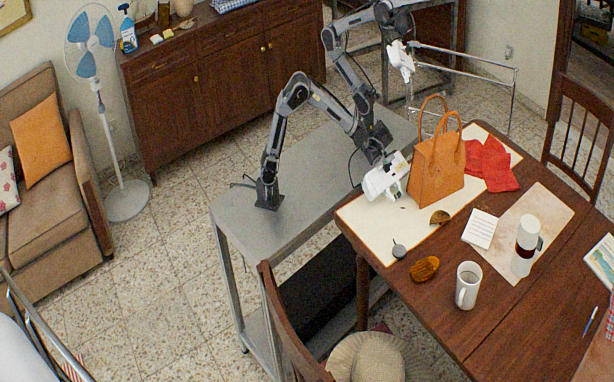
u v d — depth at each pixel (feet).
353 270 7.195
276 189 5.660
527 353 3.863
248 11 10.015
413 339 7.200
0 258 7.180
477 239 4.908
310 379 3.463
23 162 8.294
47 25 8.646
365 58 14.171
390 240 5.090
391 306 7.711
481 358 3.925
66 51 9.191
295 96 5.016
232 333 7.610
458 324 4.226
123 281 8.582
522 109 11.604
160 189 10.527
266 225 5.546
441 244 4.973
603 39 14.377
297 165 6.303
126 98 9.718
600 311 3.994
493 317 4.216
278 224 5.540
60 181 8.605
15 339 2.892
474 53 12.885
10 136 8.420
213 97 10.451
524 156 5.910
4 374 2.537
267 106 11.406
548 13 9.966
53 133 8.623
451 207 5.357
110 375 7.064
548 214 5.084
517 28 11.087
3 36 7.949
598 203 8.780
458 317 4.282
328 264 7.330
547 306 4.185
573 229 4.858
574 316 4.030
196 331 7.676
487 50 12.372
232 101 10.772
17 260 7.386
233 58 10.353
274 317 3.872
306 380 3.558
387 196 5.473
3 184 7.934
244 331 6.990
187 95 10.015
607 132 10.621
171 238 9.341
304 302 6.851
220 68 10.242
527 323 4.094
